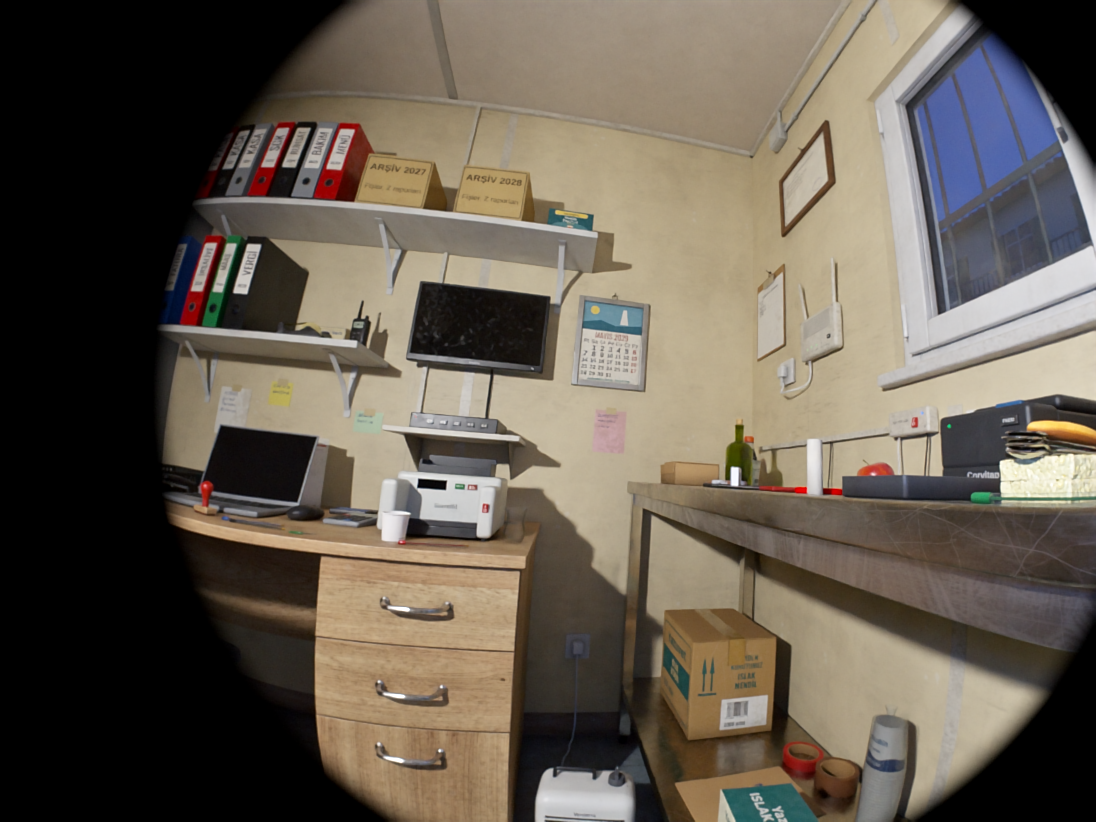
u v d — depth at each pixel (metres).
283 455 1.172
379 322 1.526
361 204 1.320
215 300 1.157
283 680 1.234
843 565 0.394
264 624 1.133
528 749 1.288
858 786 0.849
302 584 1.185
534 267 1.683
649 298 1.759
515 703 0.926
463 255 1.624
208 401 1.338
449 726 0.788
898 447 0.929
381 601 0.798
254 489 1.104
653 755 0.993
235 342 1.234
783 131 1.637
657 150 1.898
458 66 1.561
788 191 1.586
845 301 1.208
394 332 1.531
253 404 1.380
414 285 1.576
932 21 0.862
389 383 1.497
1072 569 0.177
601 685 1.459
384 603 0.782
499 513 1.113
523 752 1.268
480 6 1.309
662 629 1.537
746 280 1.867
